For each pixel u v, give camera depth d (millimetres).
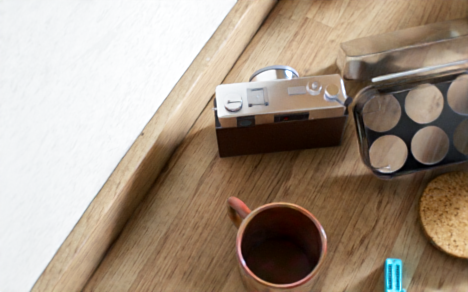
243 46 692
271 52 694
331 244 575
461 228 559
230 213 541
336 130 595
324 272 561
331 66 682
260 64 686
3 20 326
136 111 548
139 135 574
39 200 453
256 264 561
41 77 386
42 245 488
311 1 733
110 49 454
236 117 552
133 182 566
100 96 472
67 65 408
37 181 438
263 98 558
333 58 688
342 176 611
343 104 553
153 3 484
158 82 565
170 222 591
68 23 387
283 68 605
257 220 507
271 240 572
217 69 645
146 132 575
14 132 384
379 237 576
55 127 429
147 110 570
